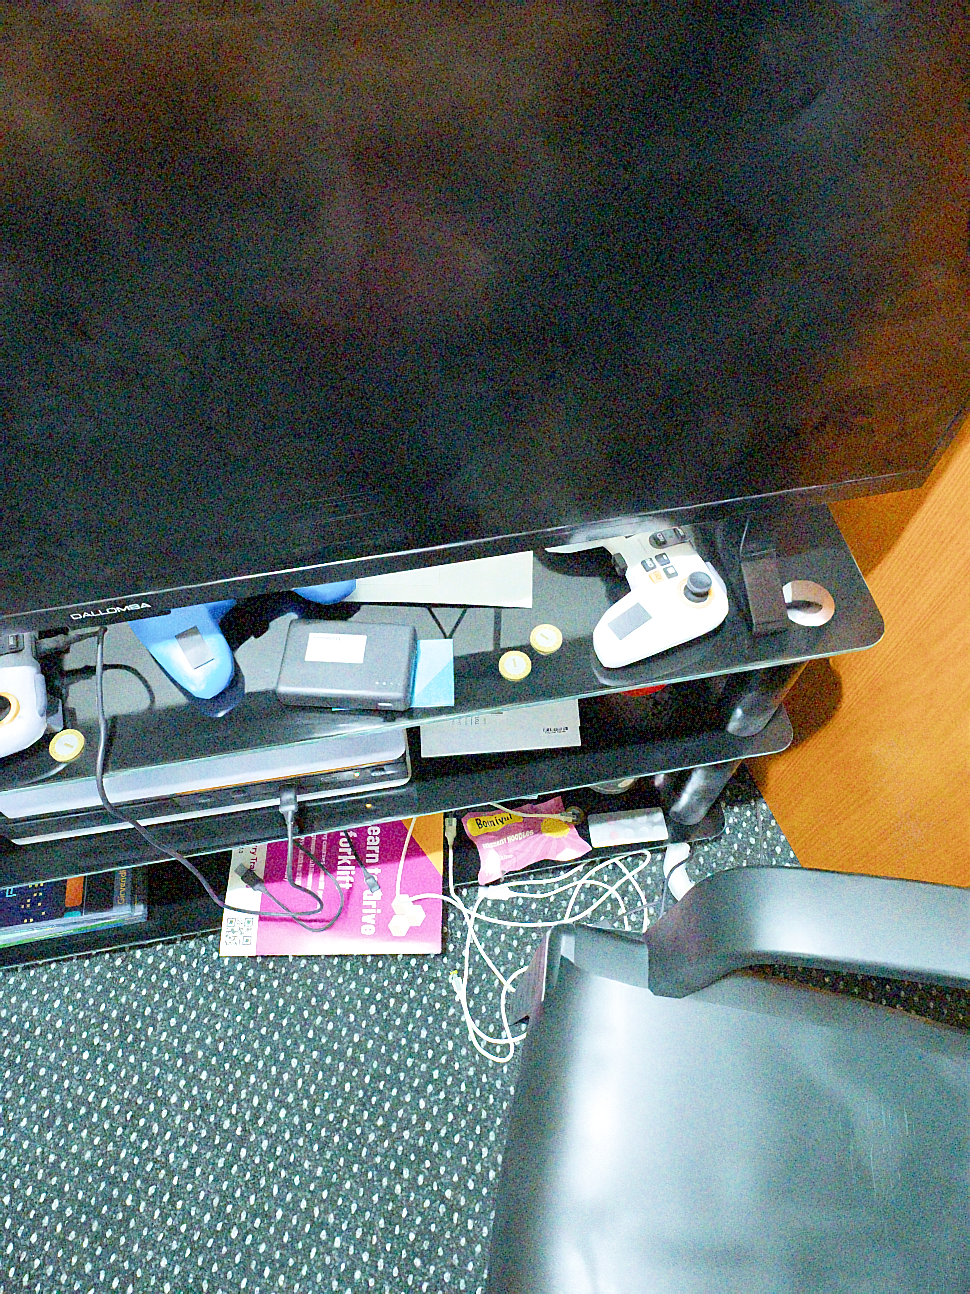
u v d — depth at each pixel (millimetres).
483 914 1010
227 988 968
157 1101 911
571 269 377
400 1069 926
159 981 972
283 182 319
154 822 738
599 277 383
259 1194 868
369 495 479
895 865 839
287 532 492
